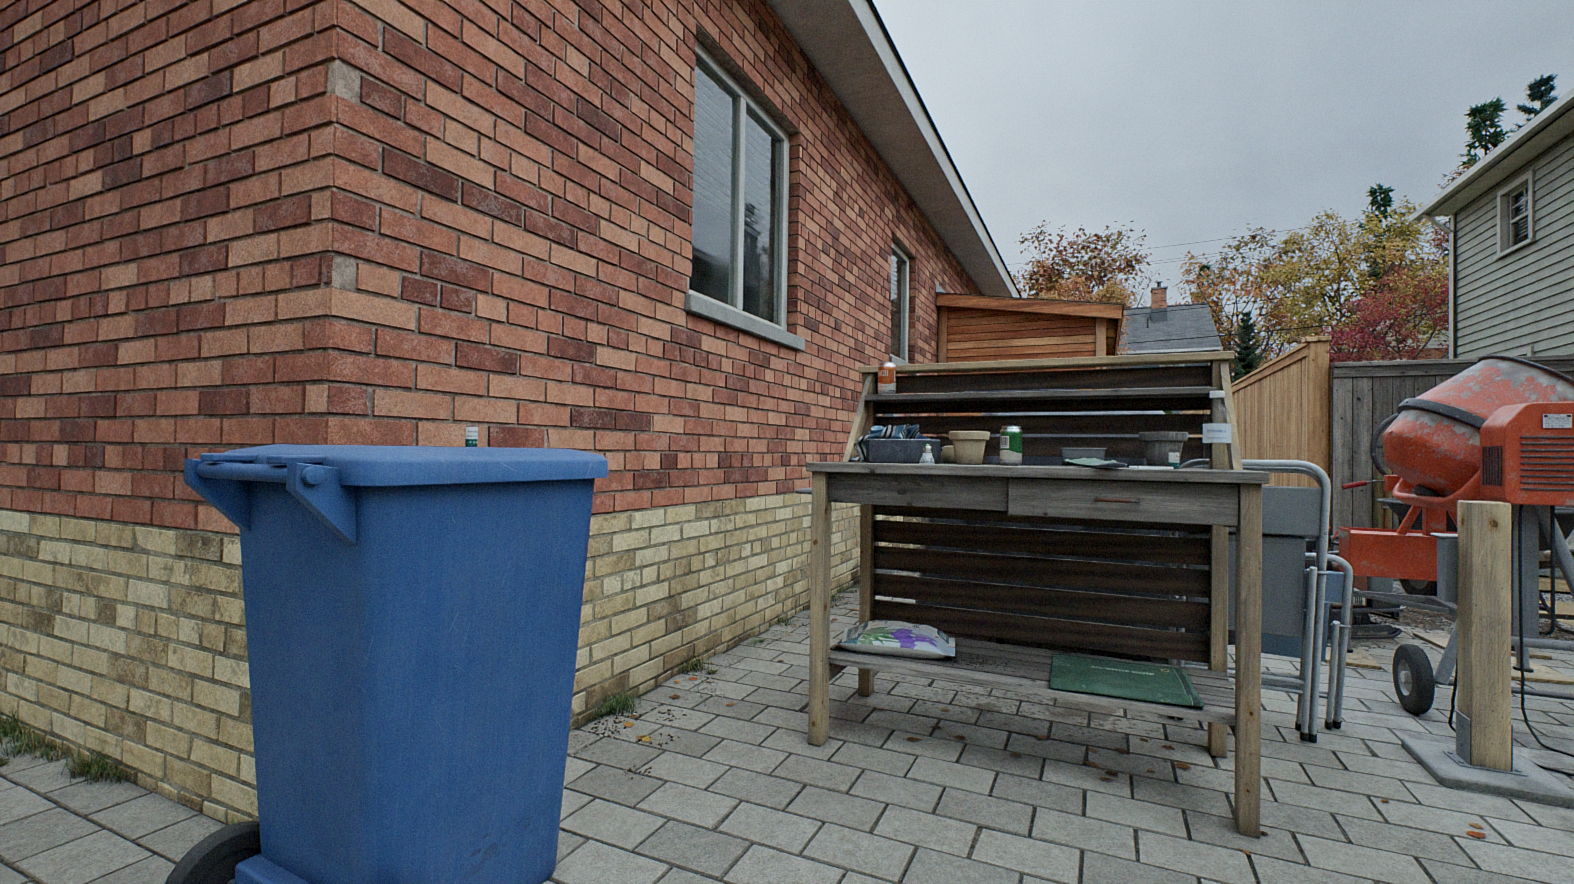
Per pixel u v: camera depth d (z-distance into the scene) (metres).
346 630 1.134
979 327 7.065
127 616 1.901
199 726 1.737
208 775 1.717
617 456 2.477
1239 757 1.692
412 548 1.147
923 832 1.680
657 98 2.684
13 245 2.268
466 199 1.883
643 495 2.620
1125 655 3.204
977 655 2.254
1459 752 2.072
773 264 3.991
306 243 1.589
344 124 1.581
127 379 1.928
